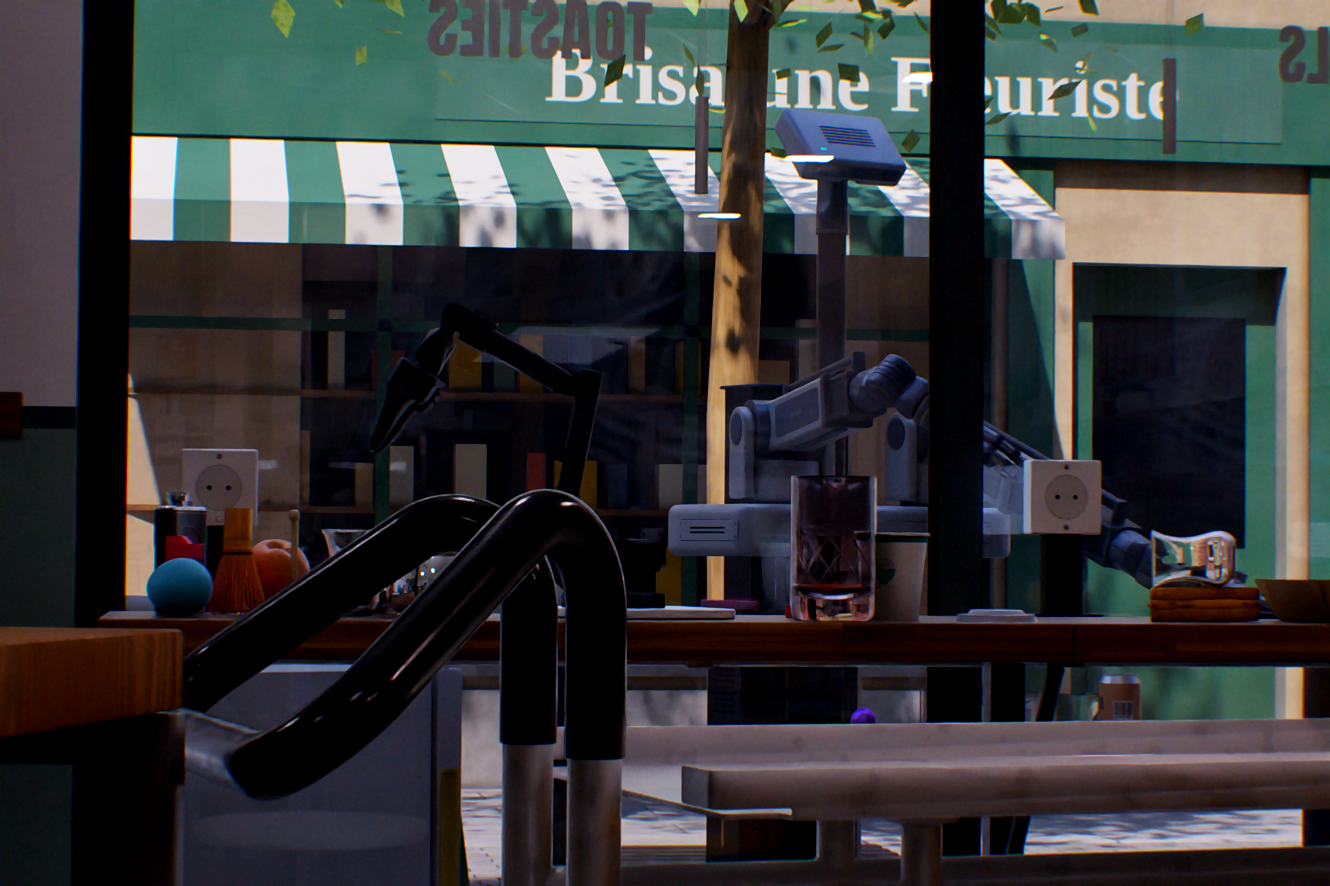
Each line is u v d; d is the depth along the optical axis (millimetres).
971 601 3737
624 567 3370
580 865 1474
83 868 3581
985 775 1428
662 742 1732
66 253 3580
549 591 1588
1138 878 1569
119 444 3601
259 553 3400
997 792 1430
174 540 3326
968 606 3736
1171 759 1794
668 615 3323
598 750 1473
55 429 3572
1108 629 3307
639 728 1728
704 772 1394
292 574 3364
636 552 3375
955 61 3754
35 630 1355
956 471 3739
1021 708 3567
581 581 1472
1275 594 3495
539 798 1583
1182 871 1695
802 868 1630
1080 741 1811
